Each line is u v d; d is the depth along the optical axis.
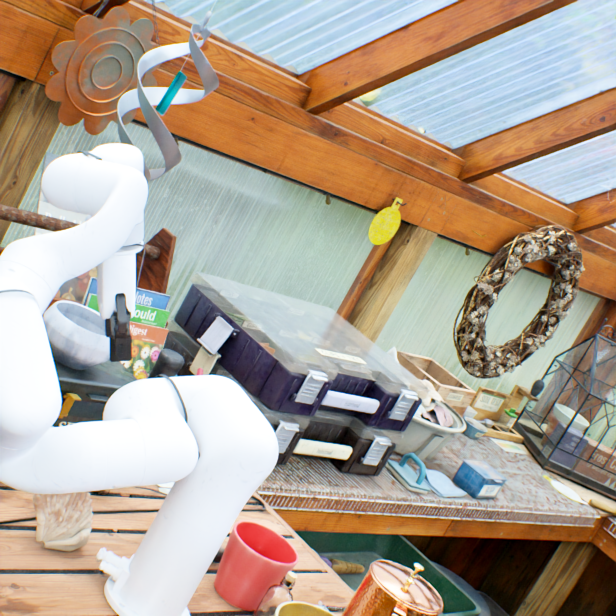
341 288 3.100
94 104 2.161
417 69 2.471
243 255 2.813
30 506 1.767
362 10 2.434
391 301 3.142
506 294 3.603
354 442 2.567
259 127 2.545
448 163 3.022
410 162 2.908
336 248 3.008
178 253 2.680
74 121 2.152
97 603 1.622
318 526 2.493
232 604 1.804
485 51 2.626
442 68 2.686
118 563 1.678
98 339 1.911
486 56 2.644
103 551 1.682
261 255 2.851
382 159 2.839
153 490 1.835
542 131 2.941
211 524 1.601
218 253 2.758
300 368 2.365
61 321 1.903
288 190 2.798
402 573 1.652
